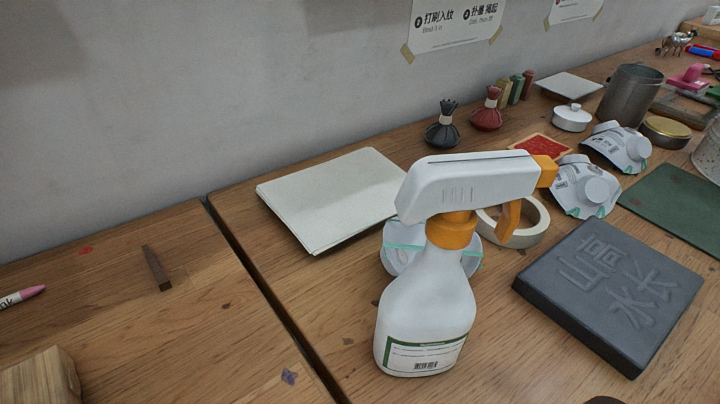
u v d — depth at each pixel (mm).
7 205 405
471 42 729
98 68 390
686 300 404
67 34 359
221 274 435
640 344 360
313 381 346
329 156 636
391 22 588
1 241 419
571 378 359
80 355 353
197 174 526
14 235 425
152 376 342
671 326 380
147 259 431
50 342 361
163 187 506
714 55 1179
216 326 384
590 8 934
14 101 362
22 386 295
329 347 373
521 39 825
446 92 765
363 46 580
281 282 431
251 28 464
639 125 786
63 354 325
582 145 707
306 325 390
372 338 382
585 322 379
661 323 380
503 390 347
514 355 375
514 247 487
